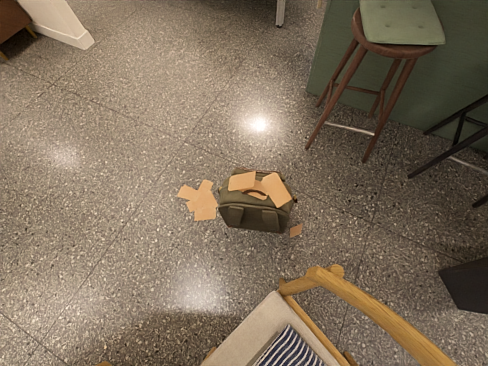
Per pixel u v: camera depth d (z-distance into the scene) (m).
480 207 1.204
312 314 1.025
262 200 0.827
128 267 1.131
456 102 1.183
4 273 1.136
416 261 1.104
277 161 1.354
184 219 1.224
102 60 1.769
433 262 1.100
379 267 1.097
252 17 1.939
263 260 1.126
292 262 1.118
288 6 1.989
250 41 1.811
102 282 1.106
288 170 1.327
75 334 1.019
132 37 1.875
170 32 1.887
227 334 1.003
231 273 1.106
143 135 1.461
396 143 1.382
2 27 1.672
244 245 1.159
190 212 1.239
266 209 0.818
